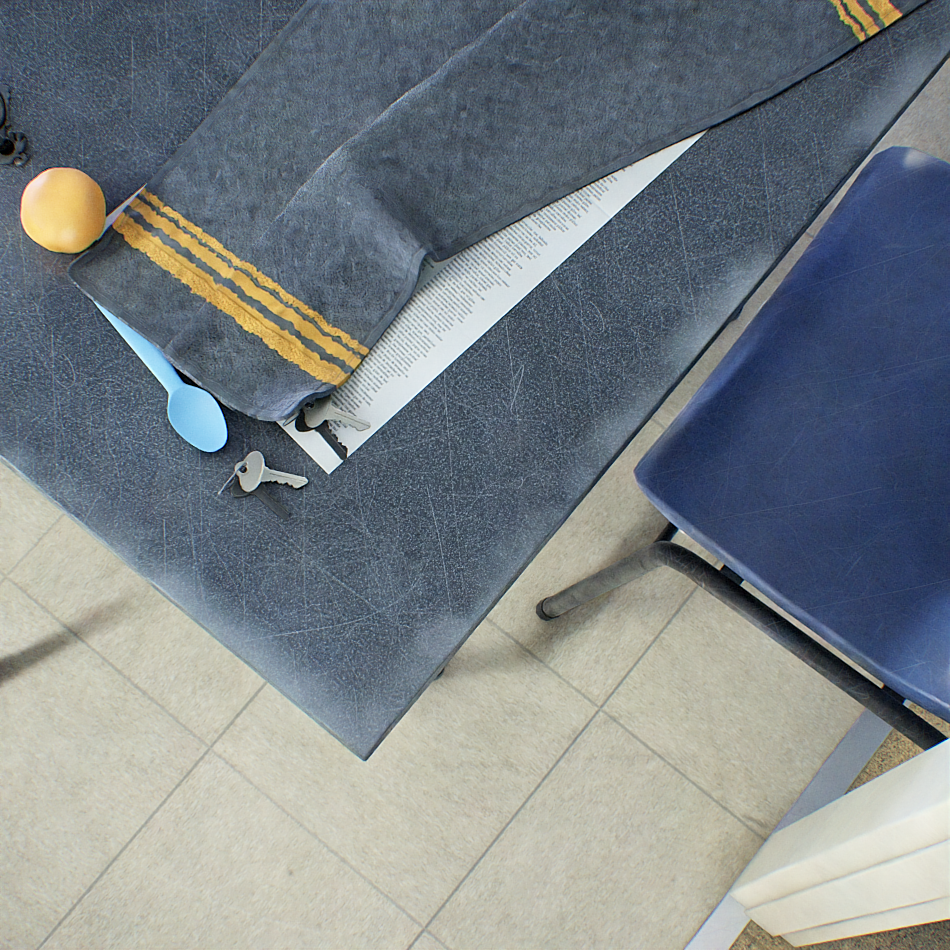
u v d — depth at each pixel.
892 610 1.522
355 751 1.194
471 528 1.237
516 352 1.275
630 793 1.922
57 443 1.250
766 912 1.782
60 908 1.879
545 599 1.954
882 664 1.502
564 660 1.962
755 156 1.321
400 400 1.263
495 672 1.957
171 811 1.909
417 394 1.265
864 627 1.512
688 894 1.893
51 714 1.937
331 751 1.930
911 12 1.358
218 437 1.246
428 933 1.877
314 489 1.244
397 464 1.250
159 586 1.223
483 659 1.961
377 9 1.347
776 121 1.330
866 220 1.616
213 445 1.244
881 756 1.937
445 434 1.256
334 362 1.266
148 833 1.902
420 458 1.251
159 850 1.898
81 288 1.268
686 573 1.545
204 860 1.895
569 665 1.961
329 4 1.348
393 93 1.327
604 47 1.340
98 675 1.950
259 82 1.328
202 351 1.255
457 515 1.240
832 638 1.512
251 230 1.294
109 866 1.892
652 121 1.324
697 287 1.291
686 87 1.332
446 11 1.347
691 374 2.059
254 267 1.275
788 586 1.512
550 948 1.875
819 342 1.583
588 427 1.259
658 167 1.317
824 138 1.326
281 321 1.266
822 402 1.571
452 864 1.898
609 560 1.995
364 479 1.246
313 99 1.325
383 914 1.882
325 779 1.921
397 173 1.298
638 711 1.947
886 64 1.345
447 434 1.256
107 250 1.283
